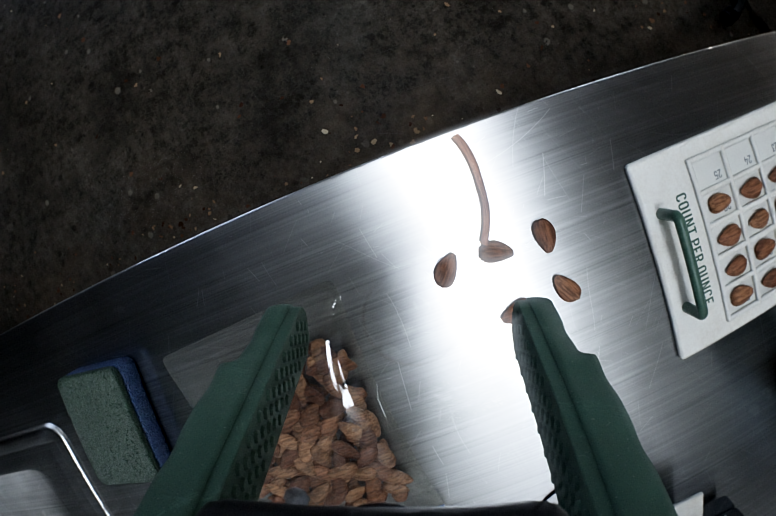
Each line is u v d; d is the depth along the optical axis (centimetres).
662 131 30.8
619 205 31.8
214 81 121.2
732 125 29.5
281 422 12.0
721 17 108.1
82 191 127.8
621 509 6.8
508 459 35.0
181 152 124.5
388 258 33.4
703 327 31.9
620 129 31.0
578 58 114.7
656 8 110.4
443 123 119.6
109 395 32.9
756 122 29.3
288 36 118.4
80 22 120.2
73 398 33.2
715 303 31.5
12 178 128.8
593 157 31.5
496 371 34.1
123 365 34.1
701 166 30.2
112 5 119.1
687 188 30.5
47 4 119.7
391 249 33.3
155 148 124.7
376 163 32.5
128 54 121.1
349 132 121.3
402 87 118.9
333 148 122.1
